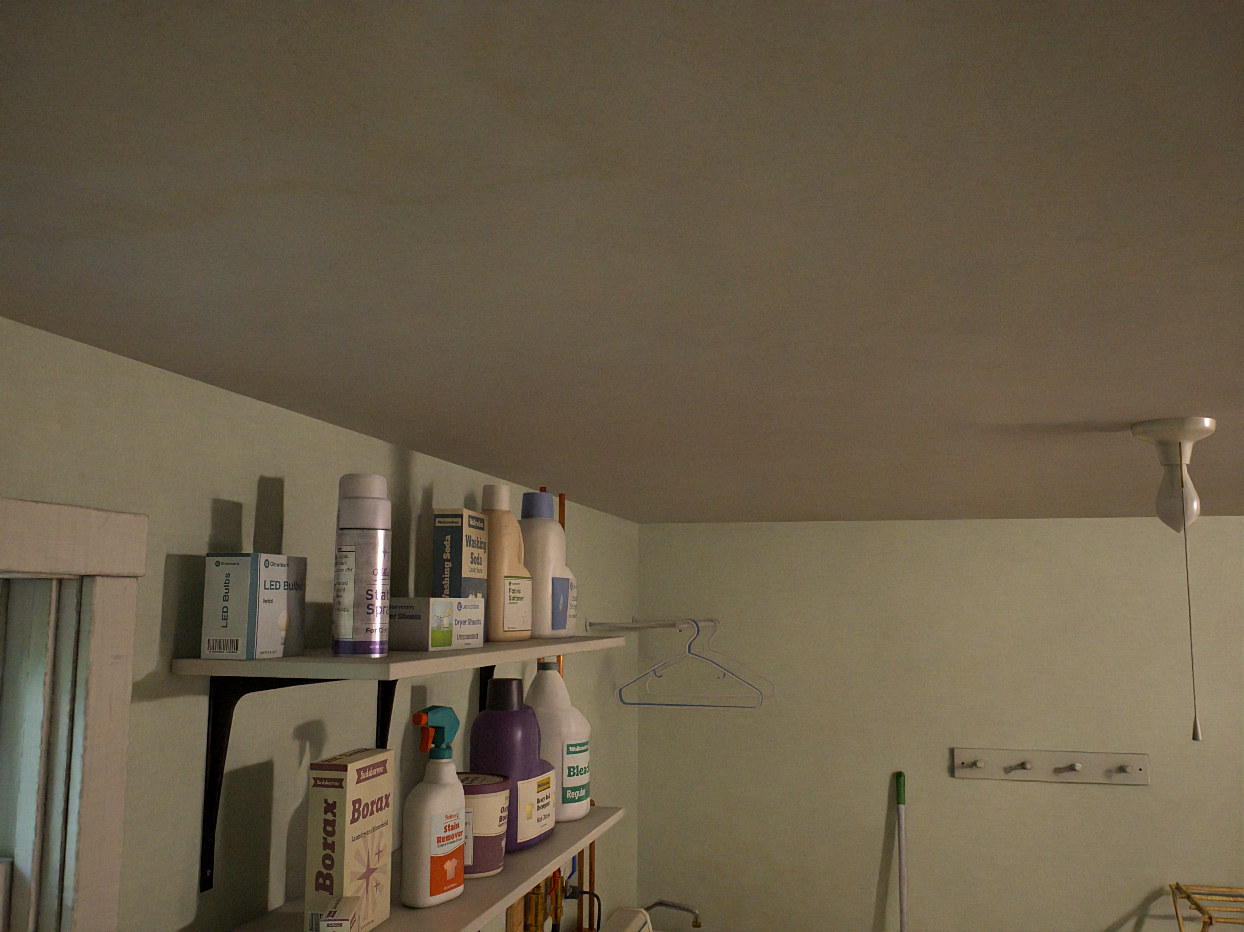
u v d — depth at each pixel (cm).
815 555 350.6
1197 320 102.2
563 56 53.7
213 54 53.6
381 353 118.2
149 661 123.2
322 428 162.6
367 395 142.3
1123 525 329.4
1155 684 321.6
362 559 133.4
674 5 49.0
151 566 124.0
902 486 247.0
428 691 197.3
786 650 349.0
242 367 125.6
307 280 91.5
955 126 61.2
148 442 124.0
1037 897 322.0
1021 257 84.2
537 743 188.6
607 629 322.6
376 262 86.5
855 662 343.4
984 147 64.0
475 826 163.4
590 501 287.9
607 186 70.5
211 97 58.2
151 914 122.2
